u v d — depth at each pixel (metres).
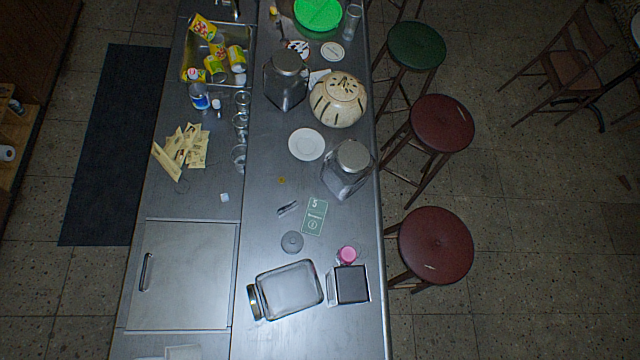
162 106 1.328
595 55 2.009
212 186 1.239
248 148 1.118
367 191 1.124
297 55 1.056
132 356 1.010
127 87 2.336
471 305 2.133
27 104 2.076
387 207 2.296
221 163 1.277
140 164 2.152
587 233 2.453
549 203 2.500
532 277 2.264
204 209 1.204
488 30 3.093
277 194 1.074
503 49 3.030
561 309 2.211
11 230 1.906
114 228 1.987
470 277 2.200
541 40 3.149
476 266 2.234
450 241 1.449
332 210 1.082
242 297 0.947
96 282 1.872
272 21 1.335
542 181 2.563
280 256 1.004
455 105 1.737
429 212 1.496
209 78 1.456
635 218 2.563
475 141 2.609
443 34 2.988
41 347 1.727
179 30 1.475
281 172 1.104
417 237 1.436
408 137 1.734
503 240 2.333
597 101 2.963
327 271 0.952
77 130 2.176
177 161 1.229
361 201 1.108
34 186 2.011
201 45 1.647
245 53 1.675
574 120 2.840
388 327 0.975
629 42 3.287
